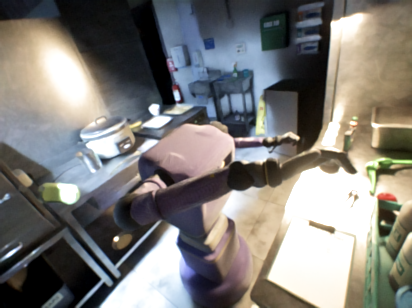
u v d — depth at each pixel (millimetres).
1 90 1451
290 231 789
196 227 947
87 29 1868
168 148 930
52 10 1725
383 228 705
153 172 872
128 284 1625
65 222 1880
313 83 2280
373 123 1045
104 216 2141
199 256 1216
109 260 1563
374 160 958
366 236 693
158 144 967
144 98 2474
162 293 1511
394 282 549
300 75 2761
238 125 3725
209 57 3412
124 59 2195
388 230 699
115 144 1631
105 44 2014
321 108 2834
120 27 2106
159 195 443
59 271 1680
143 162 892
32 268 1656
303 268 667
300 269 667
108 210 2211
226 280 1322
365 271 600
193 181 441
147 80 2468
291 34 2566
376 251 532
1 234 1026
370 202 829
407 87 1122
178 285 1535
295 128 2329
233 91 3077
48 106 1684
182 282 1428
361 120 1334
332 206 851
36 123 1639
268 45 2661
